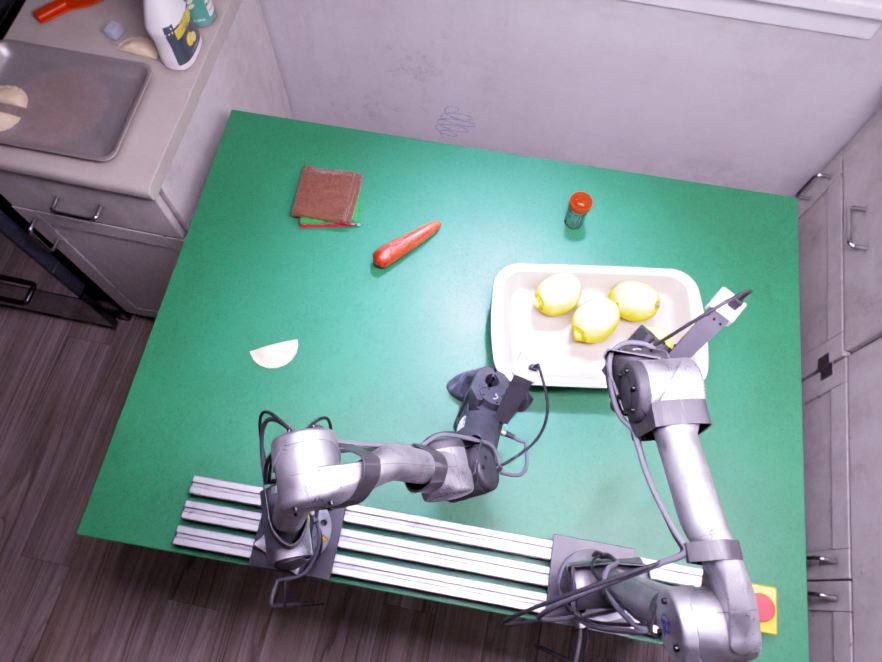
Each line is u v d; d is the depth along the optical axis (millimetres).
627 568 928
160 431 1161
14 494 1936
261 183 1350
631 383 672
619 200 1350
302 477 632
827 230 1578
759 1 1302
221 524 1076
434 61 1646
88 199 1370
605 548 1067
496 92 1700
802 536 1115
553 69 1590
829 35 1359
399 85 1751
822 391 1443
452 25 1532
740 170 1780
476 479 861
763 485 1145
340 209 1301
